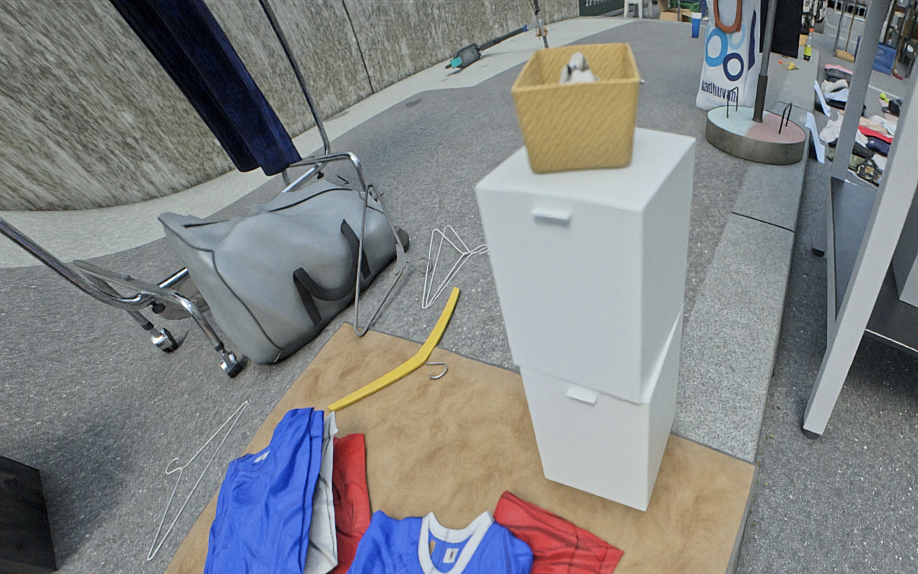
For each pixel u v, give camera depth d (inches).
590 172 14.87
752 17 50.28
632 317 16.84
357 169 41.90
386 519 25.59
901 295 31.80
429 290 38.56
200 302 43.06
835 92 97.44
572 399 22.02
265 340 31.30
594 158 14.47
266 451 25.27
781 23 44.92
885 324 30.32
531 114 12.81
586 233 14.78
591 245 15.09
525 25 90.64
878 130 86.24
